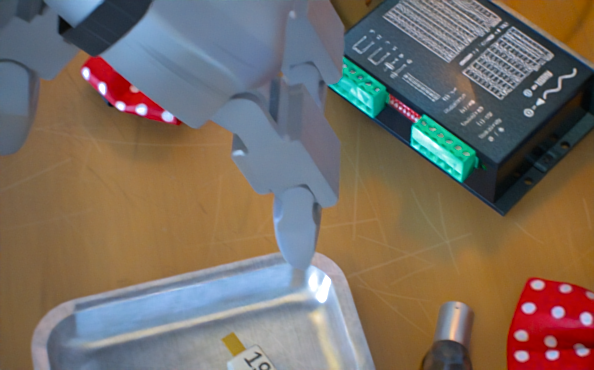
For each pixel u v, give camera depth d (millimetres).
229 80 493
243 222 720
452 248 710
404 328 686
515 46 736
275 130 513
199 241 714
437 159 710
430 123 708
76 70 774
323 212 722
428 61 732
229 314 686
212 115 505
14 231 719
